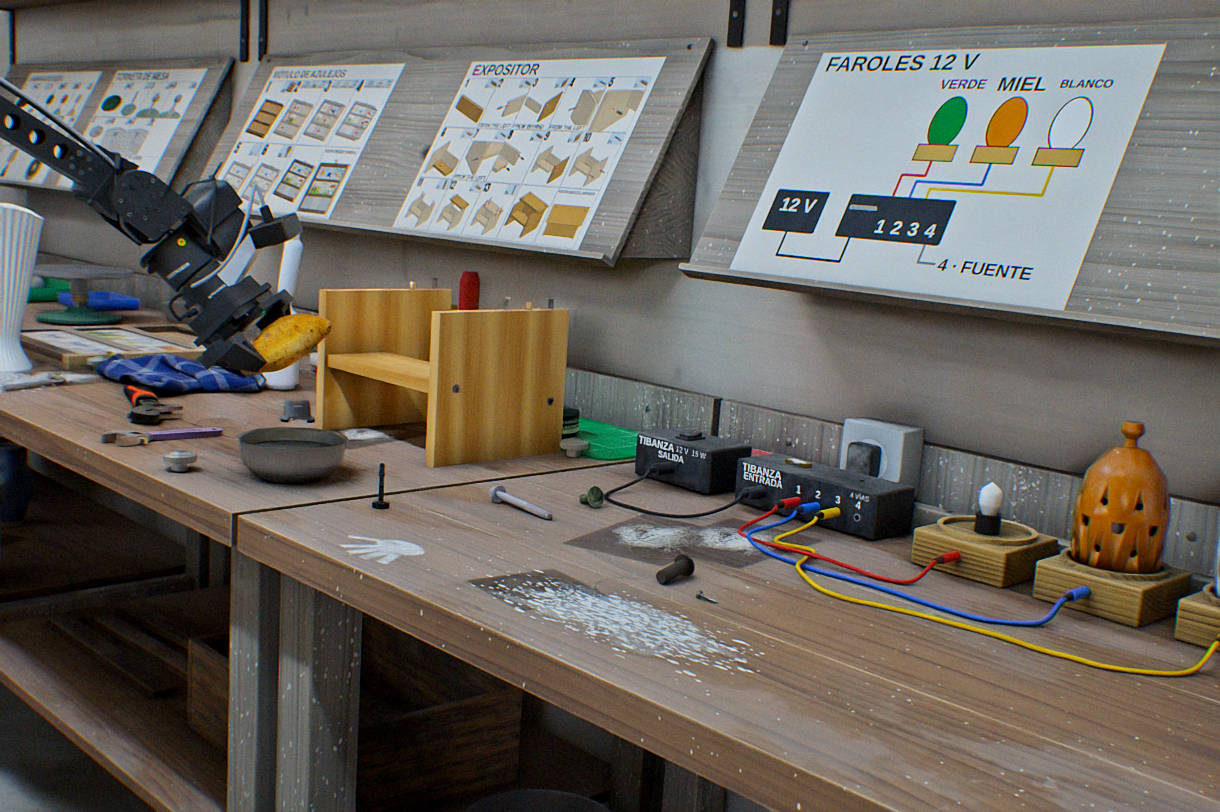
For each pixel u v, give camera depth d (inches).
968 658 41.17
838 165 60.03
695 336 72.49
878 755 33.56
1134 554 48.56
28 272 80.59
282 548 49.65
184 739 77.55
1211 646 41.71
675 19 71.80
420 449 66.32
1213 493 53.12
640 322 75.43
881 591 47.58
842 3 64.02
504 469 63.11
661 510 57.23
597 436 72.13
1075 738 35.48
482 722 72.66
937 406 61.93
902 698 37.50
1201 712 37.97
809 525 54.04
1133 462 46.14
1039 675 40.10
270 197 91.45
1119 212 50.23
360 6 92.75
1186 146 49.61
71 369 82.54
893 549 53.40
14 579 103.78
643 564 48.95
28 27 134.60
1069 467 57.44
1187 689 39.75
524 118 76.62
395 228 79.31
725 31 69.37
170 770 73.55
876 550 53.08
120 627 93.38
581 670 38.06
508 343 64.28
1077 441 57.09
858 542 54.12
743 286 69.79
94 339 90.22
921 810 30.69
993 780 32.55
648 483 62.20
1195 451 53.51
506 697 73.49
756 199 62.41
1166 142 50.20
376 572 45.83
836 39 63.43
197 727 78.33
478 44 83.86
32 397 73.03
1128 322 47.57
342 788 54.02
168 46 113.46
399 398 72.22
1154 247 48.75
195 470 58.78
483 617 41.95
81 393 75.17
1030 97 54.94
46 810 92.38
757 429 68.71
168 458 57.88
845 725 35.32
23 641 91.05
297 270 79.51
